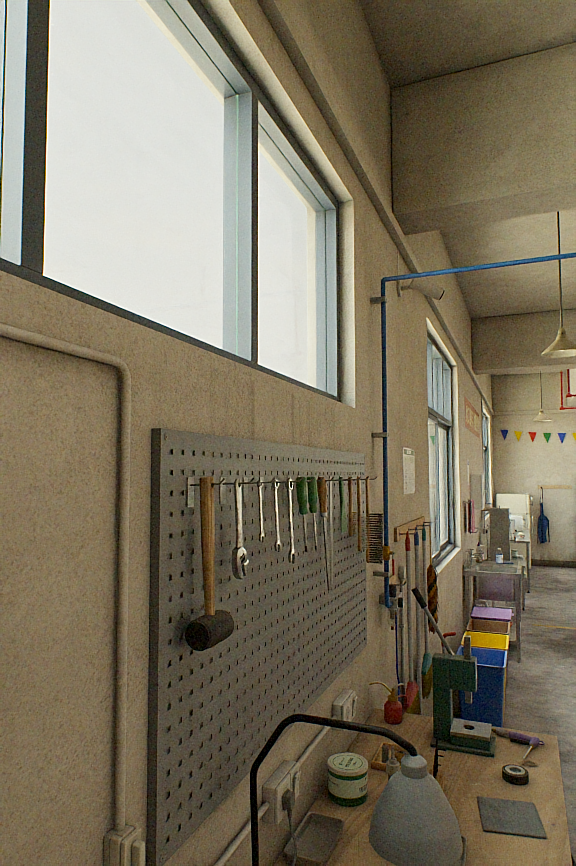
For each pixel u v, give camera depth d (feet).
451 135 9.807
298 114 5.949
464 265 19.003
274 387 5.171
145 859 3.296
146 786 3.321
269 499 4.849
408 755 3.565
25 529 2.565
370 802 5.795
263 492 4.726
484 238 16.832
